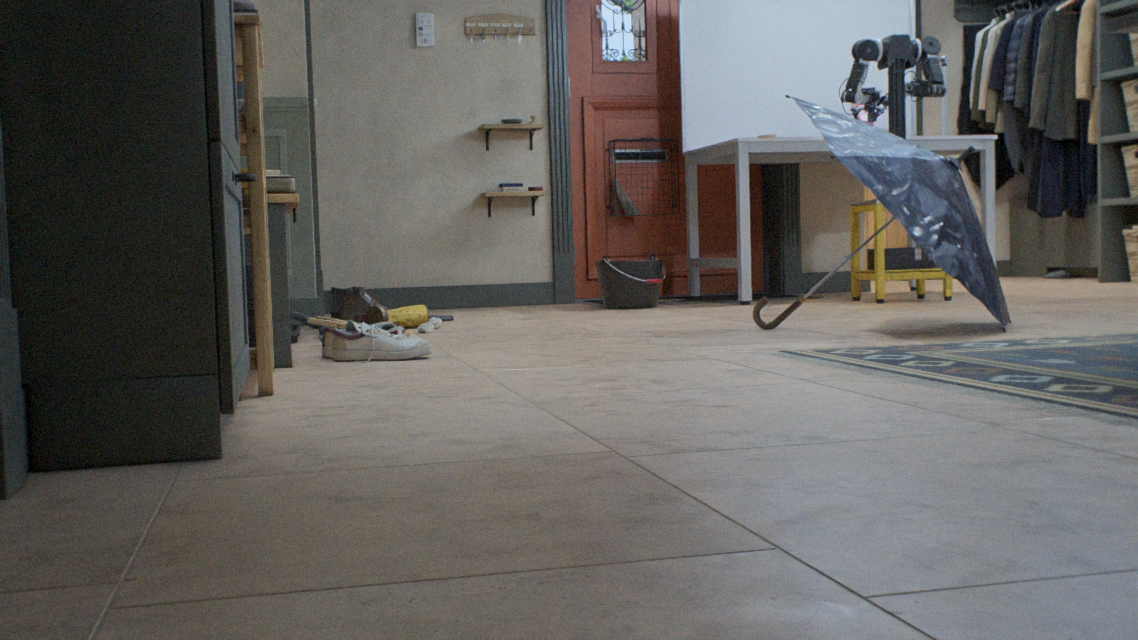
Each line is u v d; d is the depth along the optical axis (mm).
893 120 5666
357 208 6289
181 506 1444
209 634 946
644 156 6795
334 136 6244
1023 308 4848
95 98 1714
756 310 4116
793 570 1078
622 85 6743
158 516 1391
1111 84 7028
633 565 1112
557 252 6509
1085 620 913
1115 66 7028
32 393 1715
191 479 1620
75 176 1713
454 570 1114
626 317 5081
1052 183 7740
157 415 1754
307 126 5172
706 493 1425
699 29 6534
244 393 2643
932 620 925
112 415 1740
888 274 5551
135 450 1750
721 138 6594
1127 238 6900
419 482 1549
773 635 901
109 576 1130
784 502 1362
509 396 2439
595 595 1020
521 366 3065
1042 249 8307
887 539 1179
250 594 1055
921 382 2459
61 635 955
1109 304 4938
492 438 1896
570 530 1258
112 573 1141
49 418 1722
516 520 1313
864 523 1249
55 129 1704
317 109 6219
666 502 1382
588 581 1063
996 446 1682
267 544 1238
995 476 1472
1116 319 4072
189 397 1762
